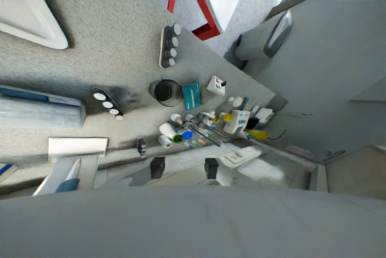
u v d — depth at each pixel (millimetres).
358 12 1045
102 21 230
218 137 825
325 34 1130
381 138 970
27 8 199
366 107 992
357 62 1019
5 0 193
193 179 401
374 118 977
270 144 1233
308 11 1215
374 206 51
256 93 739
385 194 326
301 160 979
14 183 314
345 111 1046
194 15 997
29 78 226
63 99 234
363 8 1035
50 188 242
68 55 229
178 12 930
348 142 1051
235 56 1484
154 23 267
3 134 253
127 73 283
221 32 424
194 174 427
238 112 650
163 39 273
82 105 239
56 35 210
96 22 228
